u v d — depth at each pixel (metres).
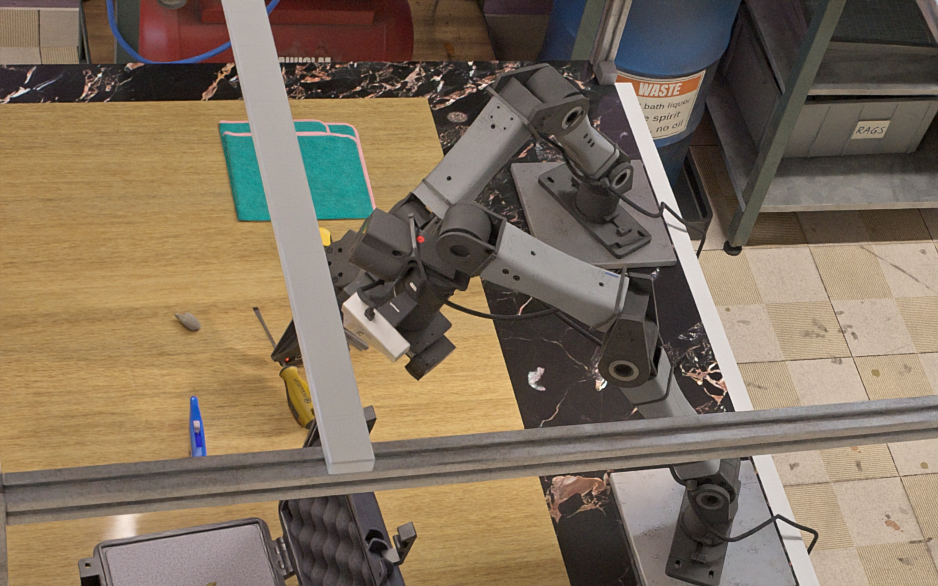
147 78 2.848
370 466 1.511
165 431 2.488
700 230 2.961
